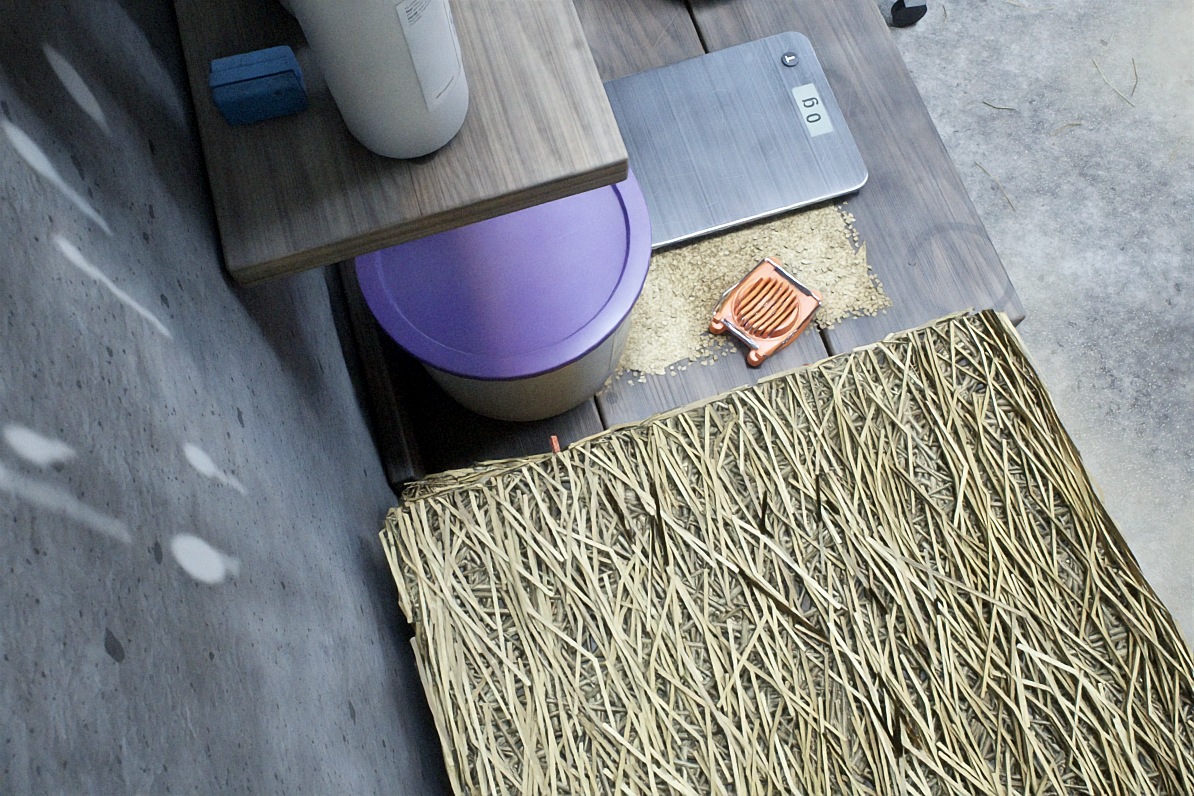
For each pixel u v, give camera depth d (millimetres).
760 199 959
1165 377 1801
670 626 586
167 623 315
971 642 580
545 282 774
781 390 639
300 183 508
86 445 295
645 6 1058
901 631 584
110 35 434
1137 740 563
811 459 619
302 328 661
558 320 763
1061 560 596
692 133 985
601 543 607
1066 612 584
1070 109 1985
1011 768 560
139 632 294
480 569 607
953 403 627
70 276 319
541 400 847
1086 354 1820
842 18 1044
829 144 975
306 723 425
